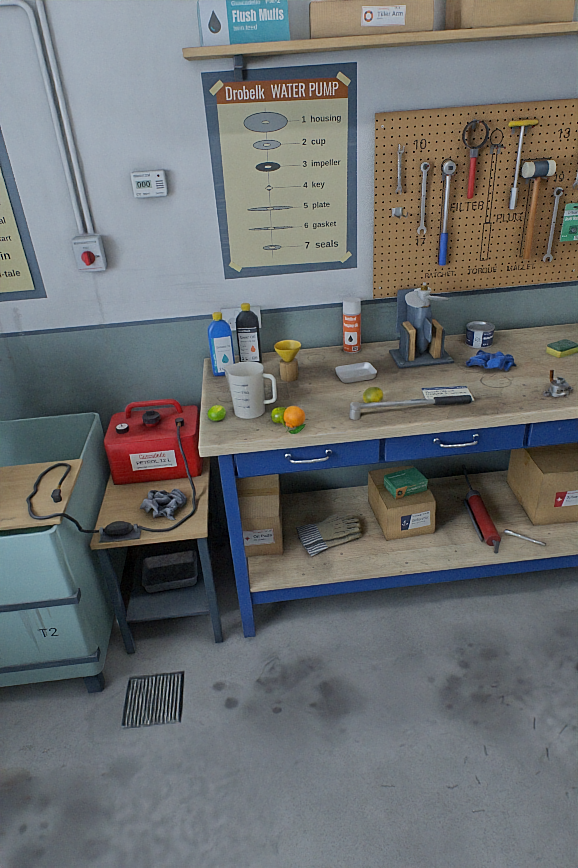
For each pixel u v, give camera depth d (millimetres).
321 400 1939
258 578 2168
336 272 2191
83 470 2002
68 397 2336
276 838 1645
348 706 1975
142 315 2201
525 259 2214
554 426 1892
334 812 1694
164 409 2309
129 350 2264
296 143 1961
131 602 2199
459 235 2144
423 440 1870
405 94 1921
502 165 2038
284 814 1697
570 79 1946
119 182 1968
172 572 2316
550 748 1814
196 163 1962
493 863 1562
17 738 1948
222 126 1914
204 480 2196
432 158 2004
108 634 2101
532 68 1919
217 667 2138
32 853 1649
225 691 2052
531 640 2157
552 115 1974
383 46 1770
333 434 1760
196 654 2192
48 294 2129
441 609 2305
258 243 2111
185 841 1652
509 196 2093
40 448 2334
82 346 2238
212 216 2050
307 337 2309
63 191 1965
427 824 1652
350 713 1953
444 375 2042
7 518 1717
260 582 2150
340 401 1925
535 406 1821
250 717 1962
